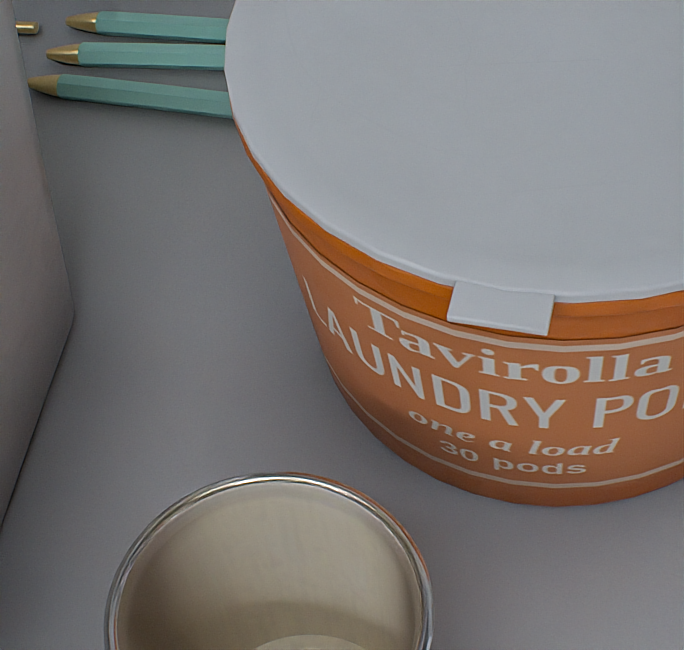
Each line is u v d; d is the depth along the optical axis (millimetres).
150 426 446
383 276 337
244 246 484
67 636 406
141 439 443
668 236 322
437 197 334
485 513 418
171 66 534
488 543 412
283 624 389
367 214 332
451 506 420
